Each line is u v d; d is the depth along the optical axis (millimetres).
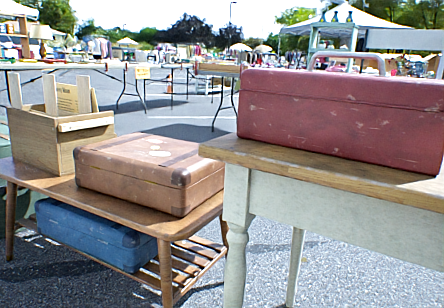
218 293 1330
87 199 1075
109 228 1143
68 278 1374
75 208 1267
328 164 568
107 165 1062
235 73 3722
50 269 1424
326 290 1379
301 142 641
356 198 572
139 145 1186
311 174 548
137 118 4712
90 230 1172
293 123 642
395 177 520
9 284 1323
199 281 1395
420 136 528
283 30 14031
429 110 510
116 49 4964
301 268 1516
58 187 1156
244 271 750
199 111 5550
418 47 2934
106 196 1103
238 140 700
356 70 5837
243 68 3702
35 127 1270
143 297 1288
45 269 1422
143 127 4172
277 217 662
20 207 1673
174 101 6556
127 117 4748
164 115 5040
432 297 1370
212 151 643
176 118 4854
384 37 3054
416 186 486
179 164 1004
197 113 5353
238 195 684
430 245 527
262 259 1568
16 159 1412
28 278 1362
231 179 685
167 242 991
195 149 1166
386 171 547
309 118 622
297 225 643
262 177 661
